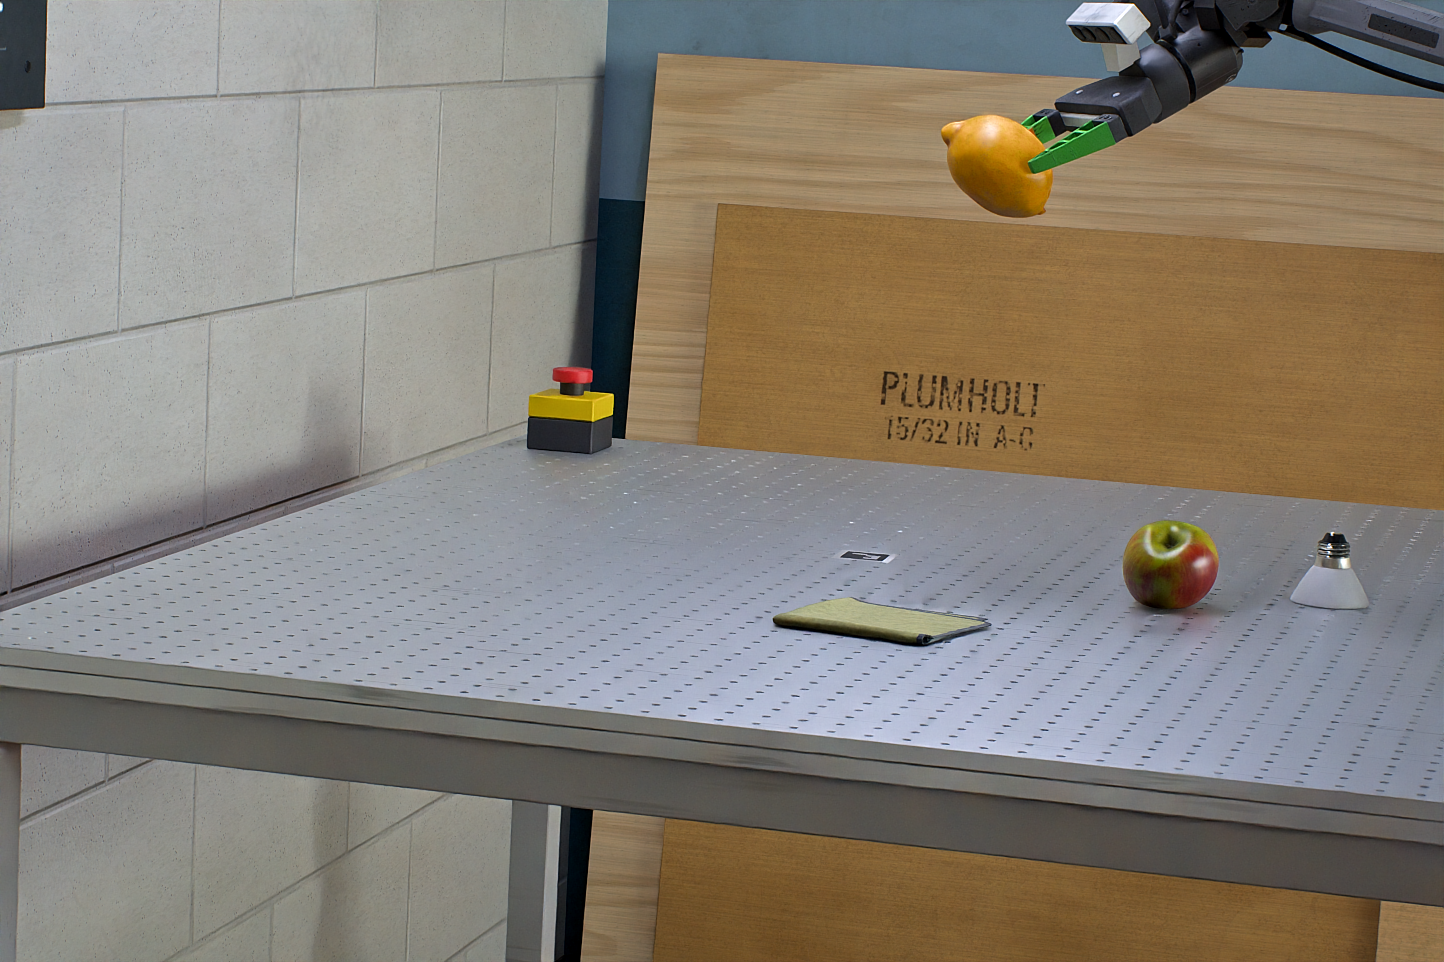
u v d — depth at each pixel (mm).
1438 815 2251
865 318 4389
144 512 3330
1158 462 4295
